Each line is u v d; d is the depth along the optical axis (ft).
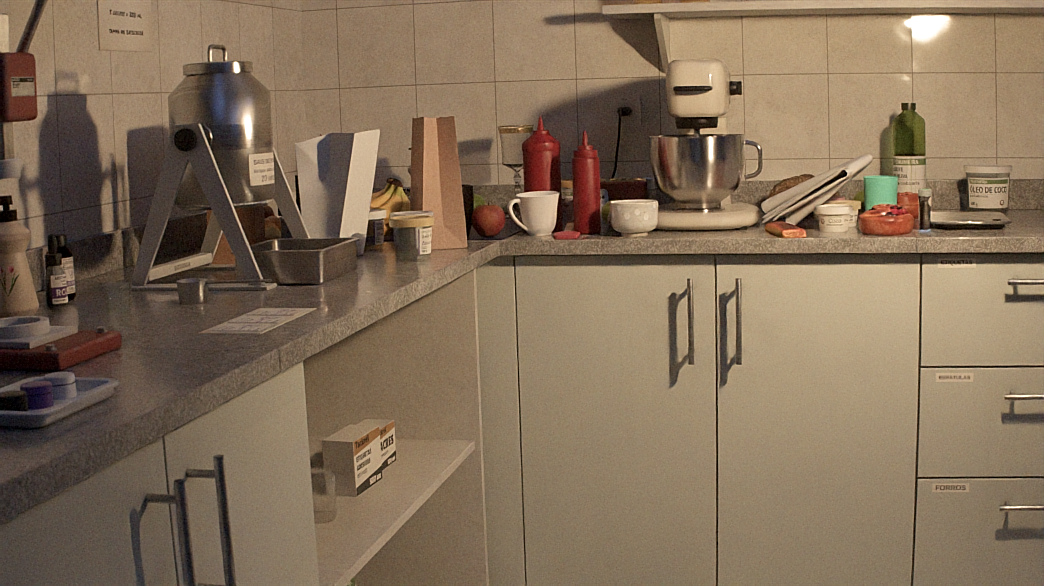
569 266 8.789
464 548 9.049
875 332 8.469
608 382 8.855
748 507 8.800
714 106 8.895
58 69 7.259
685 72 8.883
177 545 4.438
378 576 9.206
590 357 8.853
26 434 3.784
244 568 4.985
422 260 7.793
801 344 8.573
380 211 8.361
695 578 8.944
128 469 4.115
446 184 8.342
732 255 8.573
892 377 8.489
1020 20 9.859
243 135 6.936
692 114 8.934
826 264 8.466
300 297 6.445
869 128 10.215
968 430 8.442
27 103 4.882
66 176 7.375
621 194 9.777
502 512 9.135
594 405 8.897
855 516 8.670
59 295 6.288
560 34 10.568
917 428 8.568
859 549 8.697
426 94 10.849
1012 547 8.495
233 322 5.711
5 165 4.852
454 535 9.049
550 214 8.925
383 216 8.388
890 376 8.491
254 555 5.081
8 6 6.728
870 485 8.620
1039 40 9.853
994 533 8.505
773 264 8.531
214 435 4.751
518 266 8.854
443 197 8.358
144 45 8.251
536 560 9.141
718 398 8.730
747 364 8.660
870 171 10.264
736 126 10.413
